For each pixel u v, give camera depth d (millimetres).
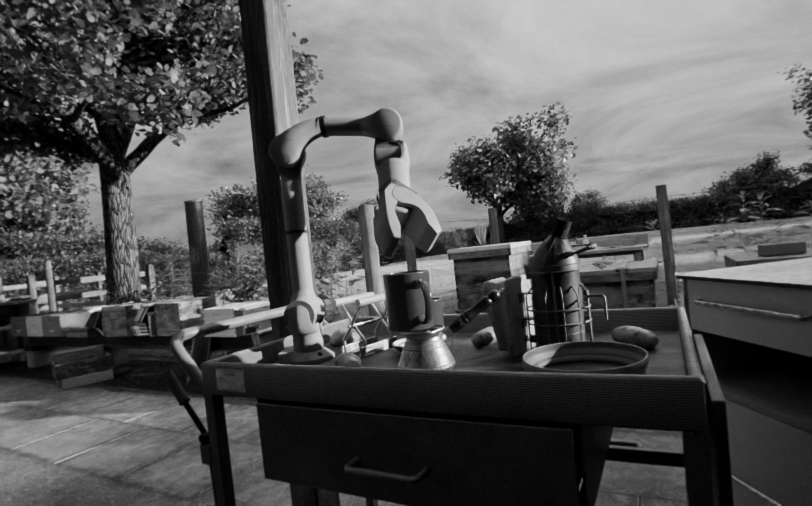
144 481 2330
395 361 948
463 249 3364
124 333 4789
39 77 4789
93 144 7282
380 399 712
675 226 40169
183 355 961
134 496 2176
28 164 22241
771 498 957
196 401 3687
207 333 1063
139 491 2220
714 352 1204
